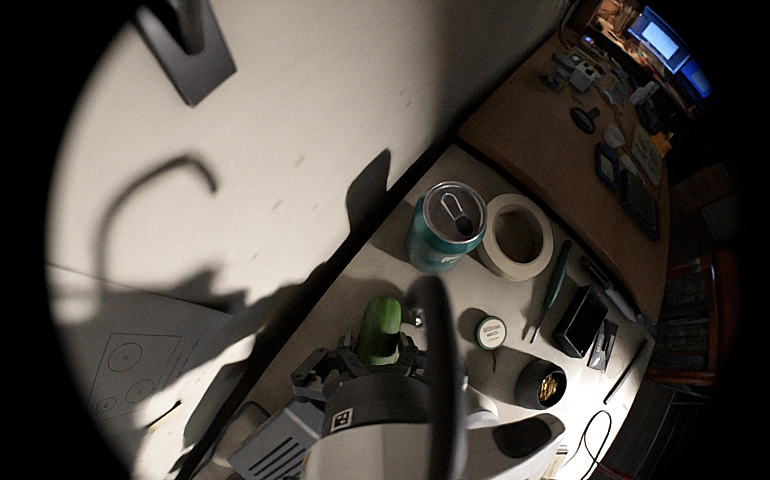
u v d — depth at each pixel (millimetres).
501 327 288
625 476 283
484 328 287
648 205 331
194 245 98
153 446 108
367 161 226
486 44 238
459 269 315
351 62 111
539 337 298
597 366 285
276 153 118
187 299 110
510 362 288
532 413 268
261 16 51
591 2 647
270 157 116
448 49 181
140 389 83
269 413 248
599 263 373
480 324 289
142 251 66
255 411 246
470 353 289
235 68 56
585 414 265
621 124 419
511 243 329
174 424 140
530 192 388
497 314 303
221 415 270
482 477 59
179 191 73
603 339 298
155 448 112
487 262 308
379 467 63
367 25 94
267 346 302
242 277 160
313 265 281
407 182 406
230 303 161
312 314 289
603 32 824
